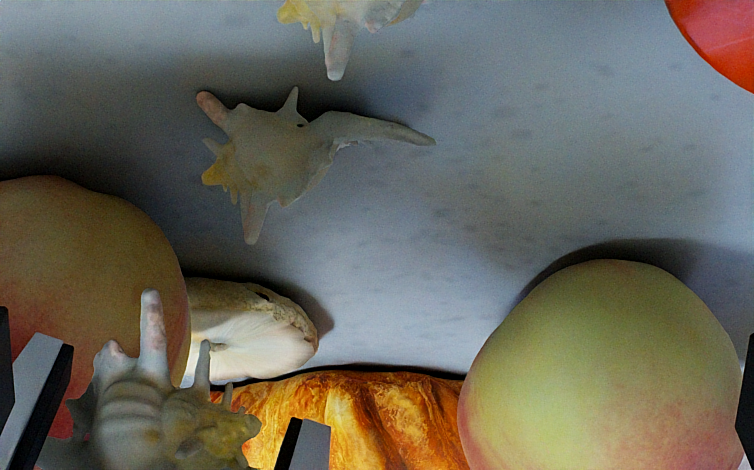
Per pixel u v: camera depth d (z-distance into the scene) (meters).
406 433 0.470
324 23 0.283
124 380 0.229
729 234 0.393
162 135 0.357
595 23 0.310
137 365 0.231
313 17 0.285
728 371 0.382
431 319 0.449
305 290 0.434
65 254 0.341
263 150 0.333
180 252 0.414
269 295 0.422
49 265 0.338
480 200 0.381
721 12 0.282
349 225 0.396
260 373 0.459
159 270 0.355
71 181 0.369
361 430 0.465
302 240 0.405
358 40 0.319
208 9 0.310
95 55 0.327
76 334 0.336
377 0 0.272
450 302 0.438
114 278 0.345
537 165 0.364
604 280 0.385
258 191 0.336
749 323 0.445
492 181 0.372
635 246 0.401
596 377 0.369
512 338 0.391
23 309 0.332
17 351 0.331
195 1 0.308
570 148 0.356
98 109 0.347
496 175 0.369
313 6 0.281
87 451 0.234
